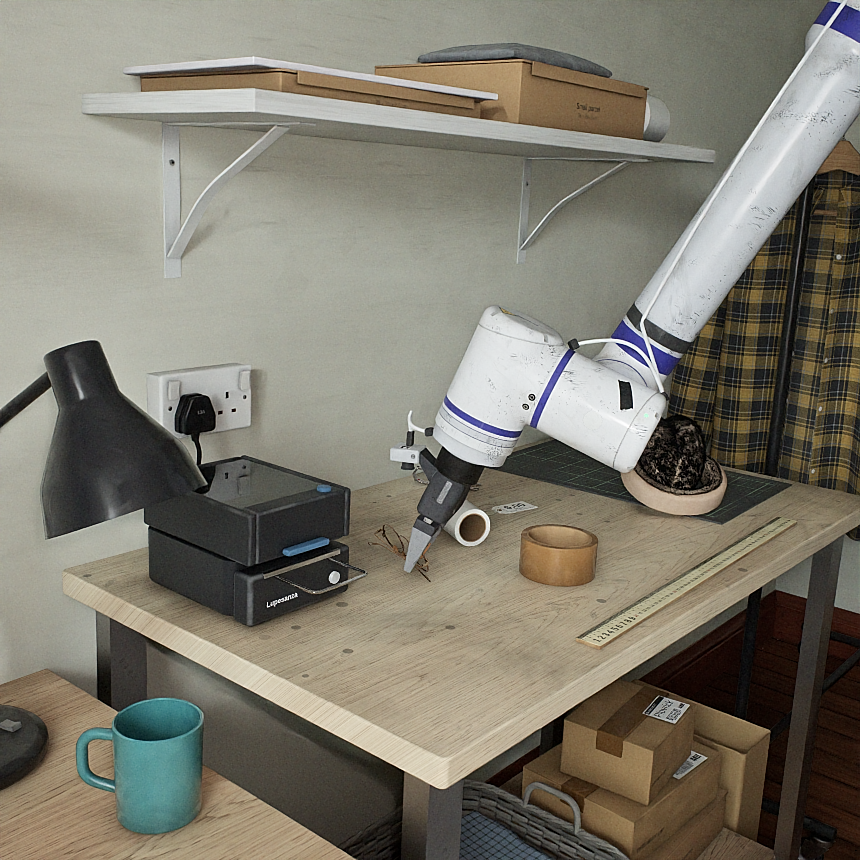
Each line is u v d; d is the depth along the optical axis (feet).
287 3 4.465
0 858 2.944
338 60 4.747
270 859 2.987
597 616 3.827
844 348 6.796
